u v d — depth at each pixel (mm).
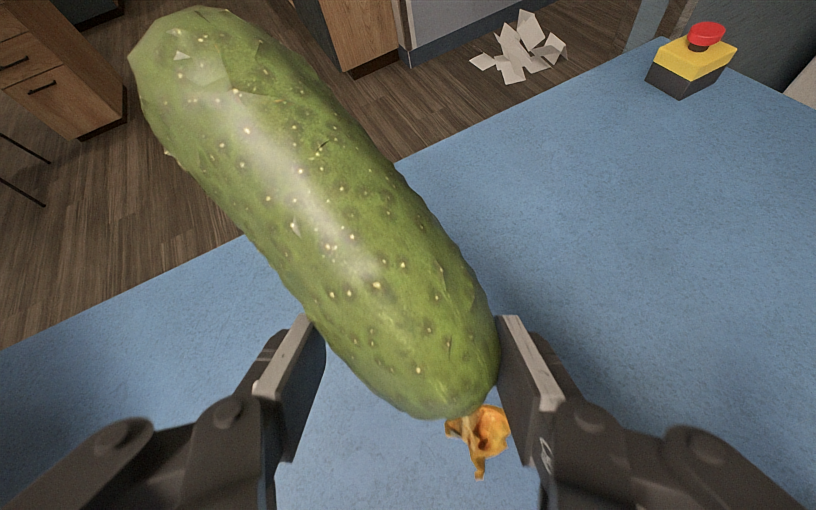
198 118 79
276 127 78
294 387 83
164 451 65
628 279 382
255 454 59
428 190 499
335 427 355
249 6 2917
